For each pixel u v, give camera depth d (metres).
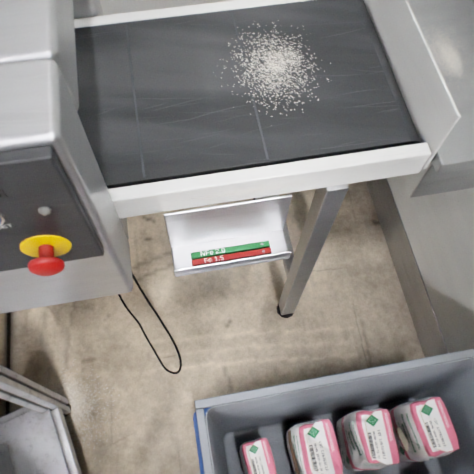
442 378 1.130
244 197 0.839
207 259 0.926
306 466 1.004
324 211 0.923
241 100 0.860
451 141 0.834
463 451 1.102
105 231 0.653
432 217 1.308
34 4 0.531
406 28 0.851
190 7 0.956
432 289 1.367
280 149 0.818
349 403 1.191
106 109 0.848
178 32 0.926
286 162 0.819
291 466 1.197
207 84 0.874
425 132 0.839
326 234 1.020
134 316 1.511
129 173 0.795
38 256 0.631
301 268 1.174
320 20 0.943
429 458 1.039
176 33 0.924
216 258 0.928
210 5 0.959
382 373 1.002
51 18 0.526
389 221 1.580
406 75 0.875
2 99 0.477
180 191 0.787
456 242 1.210
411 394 1.238
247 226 0.924
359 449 1.065
